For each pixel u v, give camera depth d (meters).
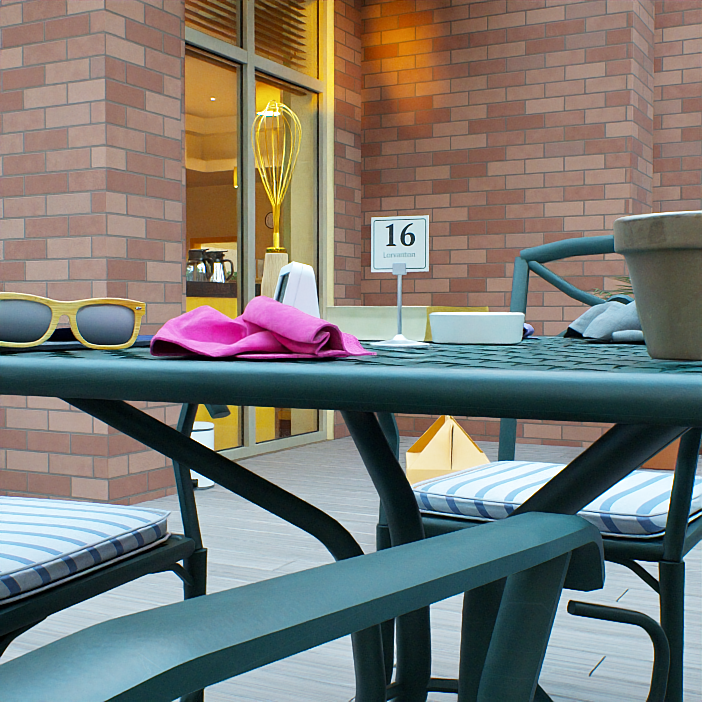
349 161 6.315
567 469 0.822
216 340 0.798
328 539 1.036
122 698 0.249
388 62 6.342
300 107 6.240
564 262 5.866
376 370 0.636
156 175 4.180
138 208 4.085
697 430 1.468
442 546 0.423
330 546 1.041
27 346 0.855
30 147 4.089
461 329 1.077
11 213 4.148
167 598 2.741
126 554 1.387
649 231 0.683
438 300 6.236
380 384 0.630
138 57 4.069
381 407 0.634
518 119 5.966
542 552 0.464
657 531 1.531
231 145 17.329
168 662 0.261
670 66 6.091
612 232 5.734
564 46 5.827
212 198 19.121
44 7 4.031
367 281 6.457
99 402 0.957
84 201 3.967
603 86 5.731
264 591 0.328
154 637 0.270
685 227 0.668
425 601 0.371
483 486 1.705
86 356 0.820
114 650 0.263
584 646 2.352
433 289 6.249
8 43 4.126
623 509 1.536
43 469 4.110
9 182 4.148
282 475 4.826
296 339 0.737
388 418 1.739
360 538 3.479
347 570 0.367
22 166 4.112
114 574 1.332
